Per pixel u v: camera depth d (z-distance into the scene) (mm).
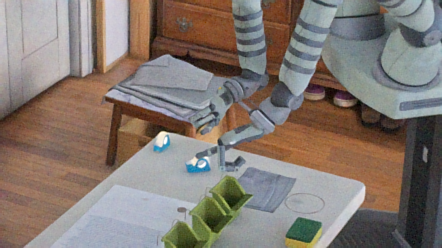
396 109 3359
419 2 3165
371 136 5202
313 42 3001
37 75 5384
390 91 3355
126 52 5821
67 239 3066
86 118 5271
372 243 3985
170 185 3311
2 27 5068
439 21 3249
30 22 5245
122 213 3179
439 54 3336
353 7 3639
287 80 3042
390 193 4795
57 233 3090
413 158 3848
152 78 4884
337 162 4998
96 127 5202
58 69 5527
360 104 5463
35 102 5389
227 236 3099
